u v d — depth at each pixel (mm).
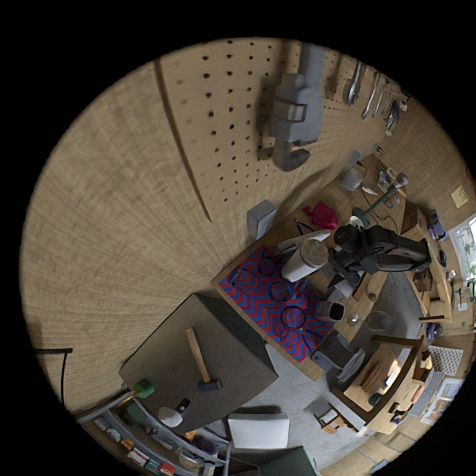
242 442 814
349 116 182
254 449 885
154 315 379
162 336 457
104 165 55
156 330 461
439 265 764
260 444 784
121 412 436
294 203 600
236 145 142
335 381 1228
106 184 72
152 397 369
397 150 707
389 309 1465
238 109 90
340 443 825
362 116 132
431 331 1189
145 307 305
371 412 514
